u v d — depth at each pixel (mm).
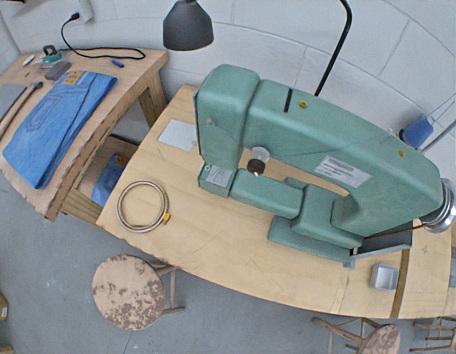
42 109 411
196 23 181
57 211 355
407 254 436
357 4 249
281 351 874
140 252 1126
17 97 482
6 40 544
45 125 378
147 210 479
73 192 431
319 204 405
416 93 333
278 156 249
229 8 385
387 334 494
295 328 942
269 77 539
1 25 433
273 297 399
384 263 421
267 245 452
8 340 587
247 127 227
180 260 431
